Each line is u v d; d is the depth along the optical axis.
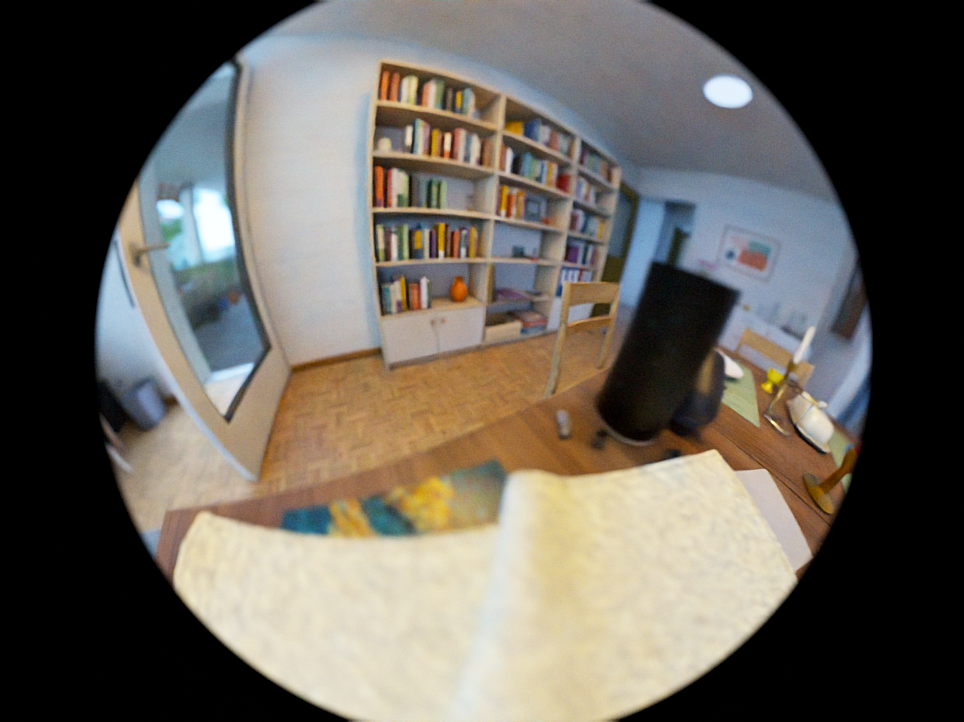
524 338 2.098
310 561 0.089
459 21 0.431
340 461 0.841
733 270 1.548
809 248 0.665
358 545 0.110
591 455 0.202
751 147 0.601
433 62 0.721
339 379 1.348
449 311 1.489
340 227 1.104
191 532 0.053
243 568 0.062
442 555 0.115
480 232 1.445
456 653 0.059
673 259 3.657
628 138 1.491
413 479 0.170
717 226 1.556
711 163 1.182
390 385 1.361
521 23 0.430
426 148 0.904
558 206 1.642
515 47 0.640
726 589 0.056
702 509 0.127
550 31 0.459
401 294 1.280
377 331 1.595
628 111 1.050
